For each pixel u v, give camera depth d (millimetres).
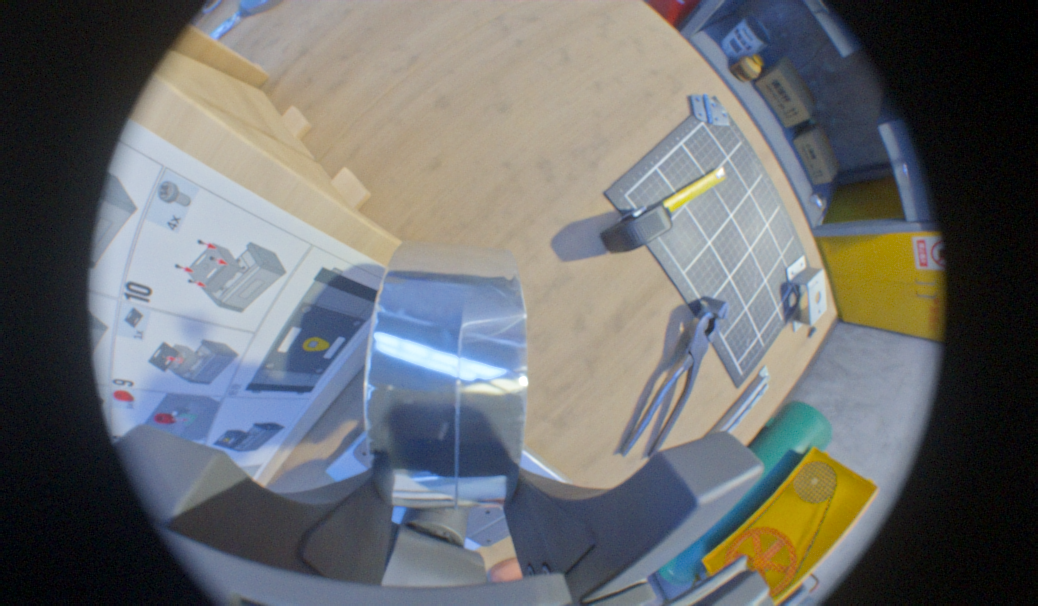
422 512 183
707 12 619
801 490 615
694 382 245
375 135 214
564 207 235
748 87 833
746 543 623
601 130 228
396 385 70
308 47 190
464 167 225
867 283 854
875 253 730
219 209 78
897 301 683
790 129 870
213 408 131
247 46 176
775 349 273
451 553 139
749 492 822
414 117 215
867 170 717
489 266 100
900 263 598
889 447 522
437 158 222
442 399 72
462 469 74
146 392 78
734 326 259
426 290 85
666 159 232
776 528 575
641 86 223
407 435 69
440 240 232
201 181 65
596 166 232
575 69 218
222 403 137
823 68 620
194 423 121
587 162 231
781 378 281
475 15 202
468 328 81
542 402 256
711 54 805
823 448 728
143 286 61
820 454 629
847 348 1066
